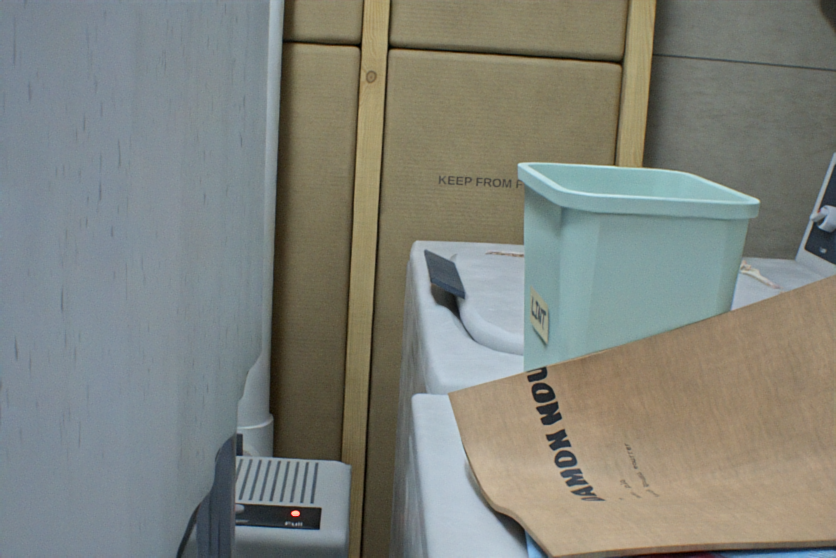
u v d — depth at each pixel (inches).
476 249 58.92
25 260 12.31
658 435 28.36
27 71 11.96
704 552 23.69
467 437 28.81
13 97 11.62
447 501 27.77
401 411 61.02
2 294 11.68
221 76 27.42
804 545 23.95
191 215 25.16
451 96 66.84
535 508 25.49
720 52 69.54
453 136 67.37
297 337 70.03
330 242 68.74
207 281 27.65
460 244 63.16
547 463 28.35
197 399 27.58
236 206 31.99
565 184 33.85
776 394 28.13
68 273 14.63
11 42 11.43
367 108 66.46
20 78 11.78
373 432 71.45
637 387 28.45
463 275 52.21
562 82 66.78
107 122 15.77
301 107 66.90
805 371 28.04
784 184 71.50
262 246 41.09
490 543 25.50
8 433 12.04
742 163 71.14
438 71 66.50
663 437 28.34
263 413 65.79
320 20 65.79
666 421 28.40
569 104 67.08
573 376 28.52
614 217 27.48
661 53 69.50
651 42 65.90
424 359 43.05
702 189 31.83
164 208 20.86
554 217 28.97
